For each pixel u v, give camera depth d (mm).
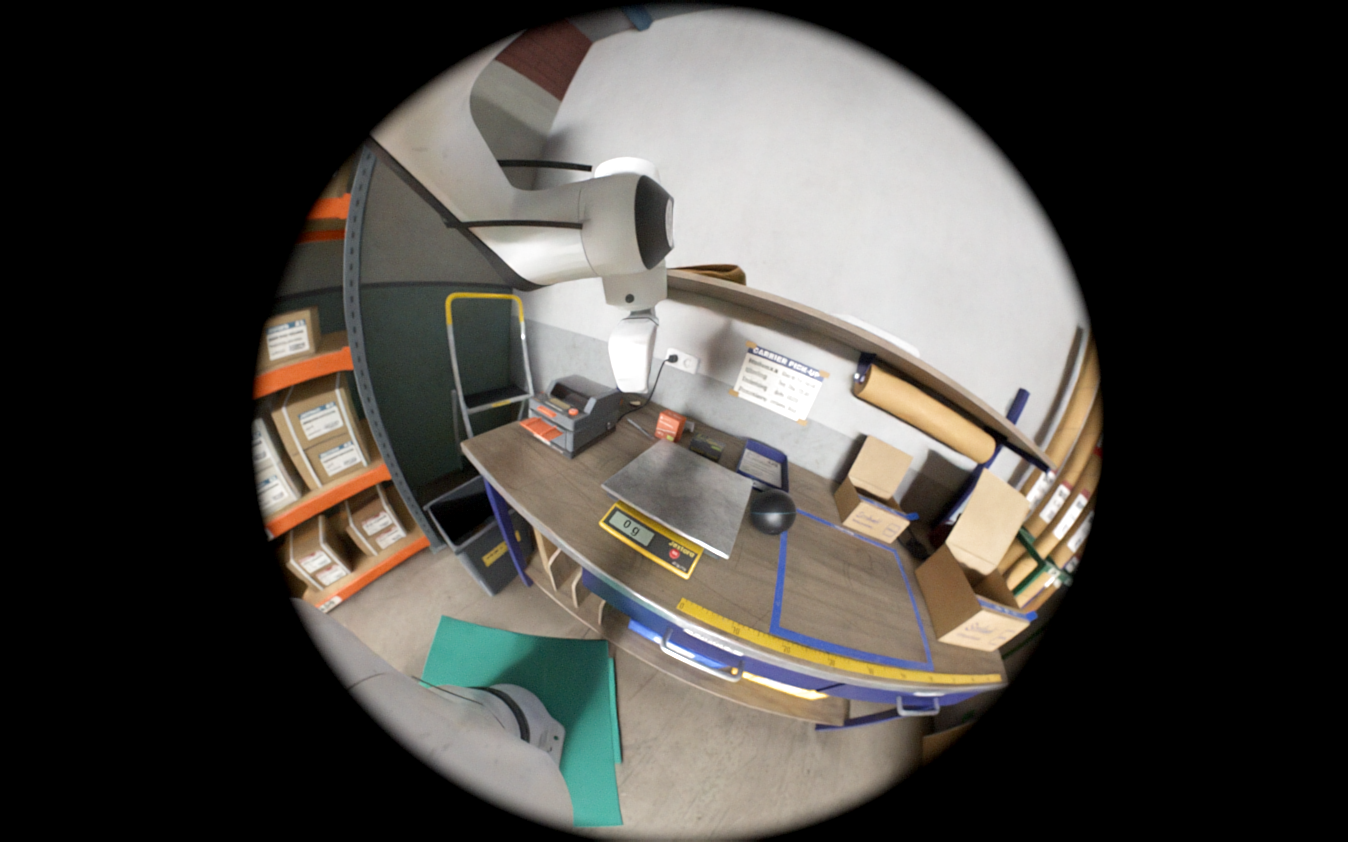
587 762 129
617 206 127
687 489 530
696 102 478
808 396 780
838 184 470
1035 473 308
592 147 709
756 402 870
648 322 319
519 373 1443
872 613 328
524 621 735
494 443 522
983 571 312
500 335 1308
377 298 527
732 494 553
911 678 179
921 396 509
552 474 504
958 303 429
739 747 430
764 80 339
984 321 392
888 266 513
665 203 142
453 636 219
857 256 549
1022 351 325
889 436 688
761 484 645
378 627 342
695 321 865
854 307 616
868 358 570
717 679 604
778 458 840
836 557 473
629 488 484
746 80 361
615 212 130
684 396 991
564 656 278
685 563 379
